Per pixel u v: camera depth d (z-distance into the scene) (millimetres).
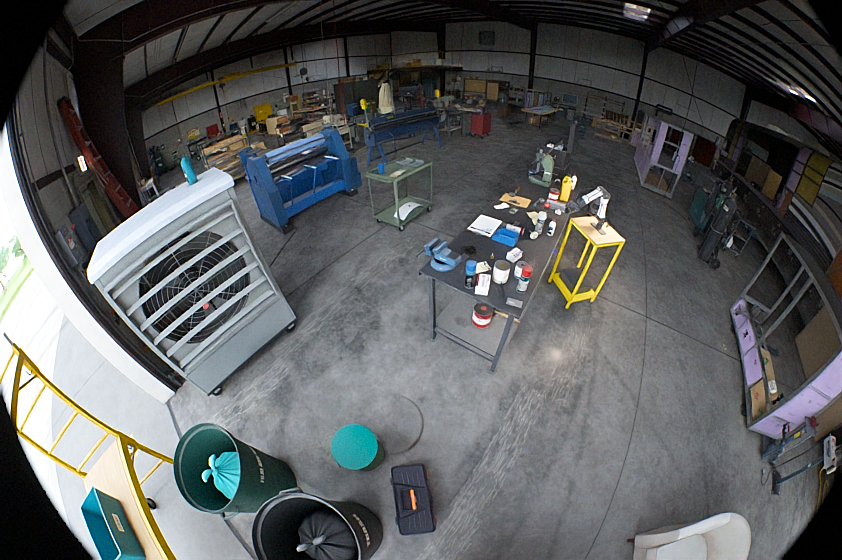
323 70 15805
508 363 2213
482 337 2209
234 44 6460
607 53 11340
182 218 1178
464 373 2151
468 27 15166
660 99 10976
